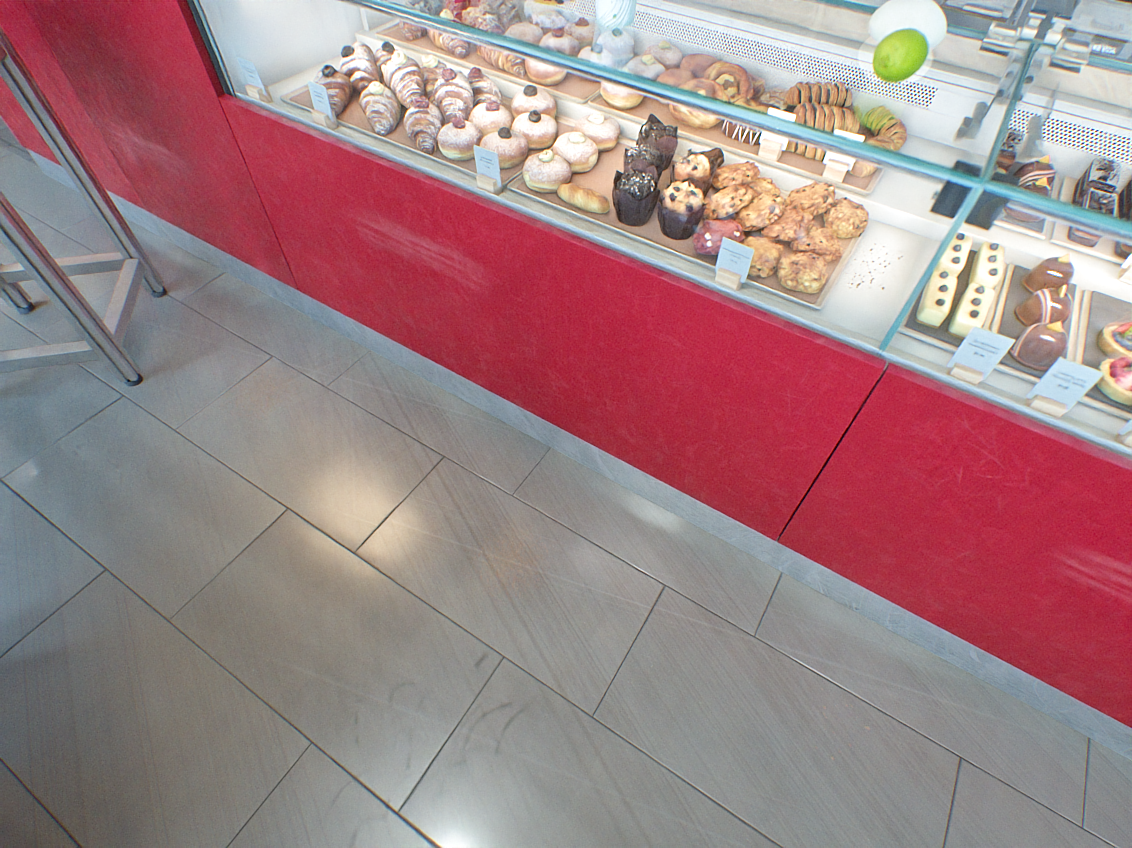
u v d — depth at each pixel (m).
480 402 1.517
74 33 1.383
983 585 0.993
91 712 1.078
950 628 1.111
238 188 1.450
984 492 0.869
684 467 1.225
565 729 1.088
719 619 1.224
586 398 1.249
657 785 1.039
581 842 0.985
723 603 1.246
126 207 1.928
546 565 1.283
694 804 1.024
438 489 1.390
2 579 1.222
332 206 1.284
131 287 1.583
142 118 1.476
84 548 1.270
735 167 1.057
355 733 1.072
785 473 1.072
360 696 1.110
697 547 1.323
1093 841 1.011
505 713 1.101
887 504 0.988
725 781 1.046
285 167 1.282
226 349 1.640
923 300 0.881
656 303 0.969
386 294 1.406
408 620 1.200
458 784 1.029
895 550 1.051
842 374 0.866
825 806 1.029
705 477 1.209
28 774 1.016
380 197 1.174
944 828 1.015
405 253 1.254
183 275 1.824
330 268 1.467
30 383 1.542
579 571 1.278
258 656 1.147
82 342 1.447
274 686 1.115
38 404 1.501
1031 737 1.108
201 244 1.802
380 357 1.642
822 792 1.041
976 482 0.865
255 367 1.603
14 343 1.626
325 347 1.658
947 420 0.823
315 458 1.431
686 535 1.340
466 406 1.546
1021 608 0.981
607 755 1.065
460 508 1.361
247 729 1.070
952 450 0.851
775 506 1.150
